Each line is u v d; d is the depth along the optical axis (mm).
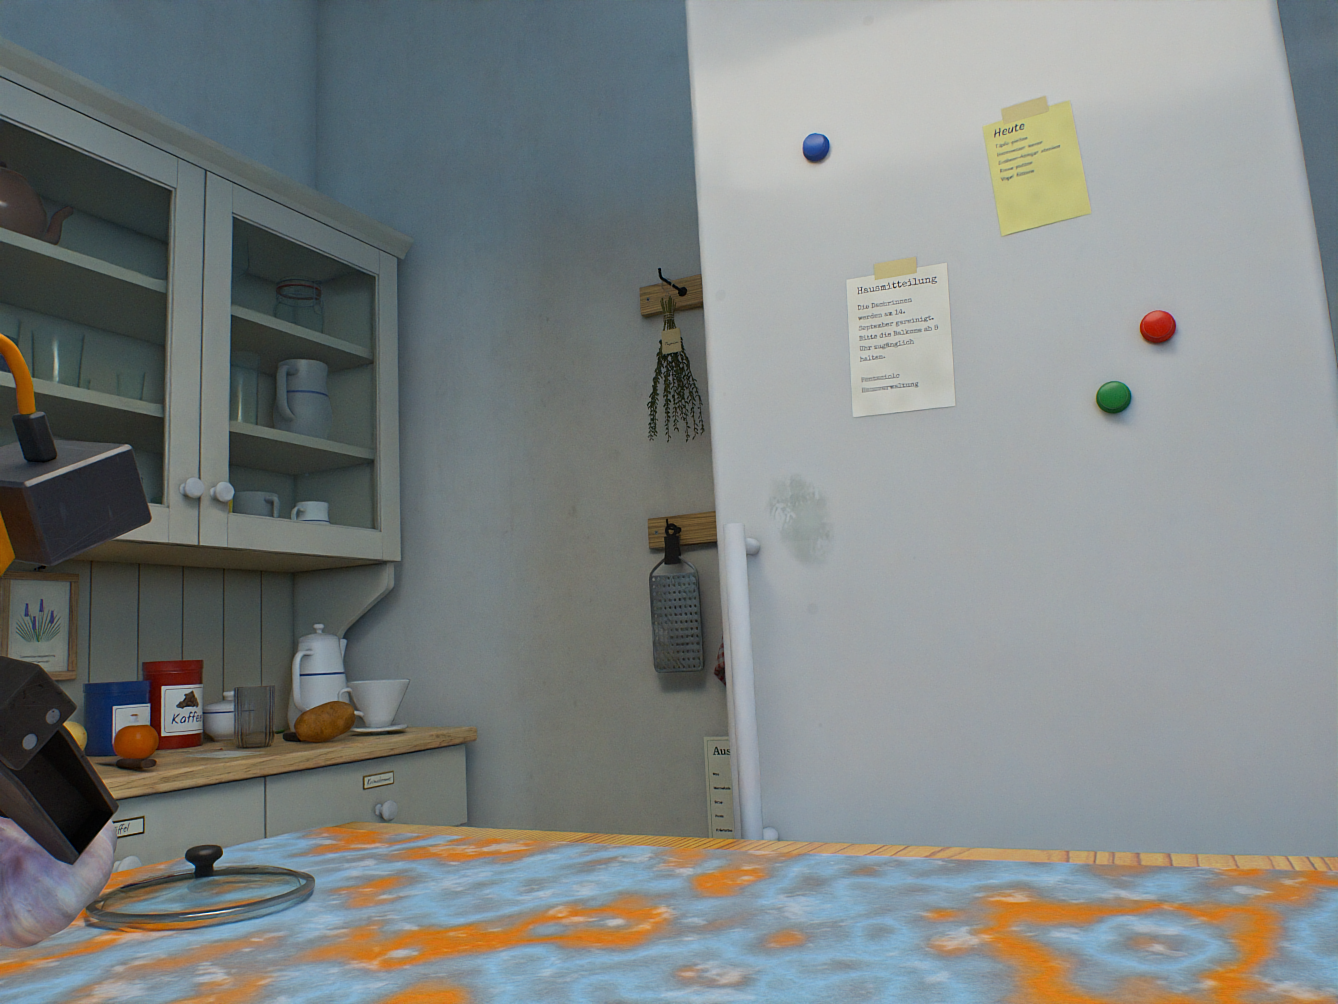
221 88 2164
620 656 1895
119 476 380
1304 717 852
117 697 1650
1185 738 892
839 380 1072
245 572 2069
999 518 984
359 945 634
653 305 1918
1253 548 883
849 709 1031
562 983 544
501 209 2130
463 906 724
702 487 1855
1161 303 937
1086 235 973
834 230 1091
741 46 1166
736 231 1144
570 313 2024
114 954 632
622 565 1913
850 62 1102
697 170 1177
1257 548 882
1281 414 883
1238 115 922
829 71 1113
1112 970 513
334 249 1998
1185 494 912
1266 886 651
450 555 2098
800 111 1124
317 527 1880
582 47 2079
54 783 374
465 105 2205
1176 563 910
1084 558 946
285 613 2151
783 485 1088
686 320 1905
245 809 1487
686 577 1796
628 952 595
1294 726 855
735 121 1159
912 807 993
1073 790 929
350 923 690
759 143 1142
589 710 1913
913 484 1025
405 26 2313
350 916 709
